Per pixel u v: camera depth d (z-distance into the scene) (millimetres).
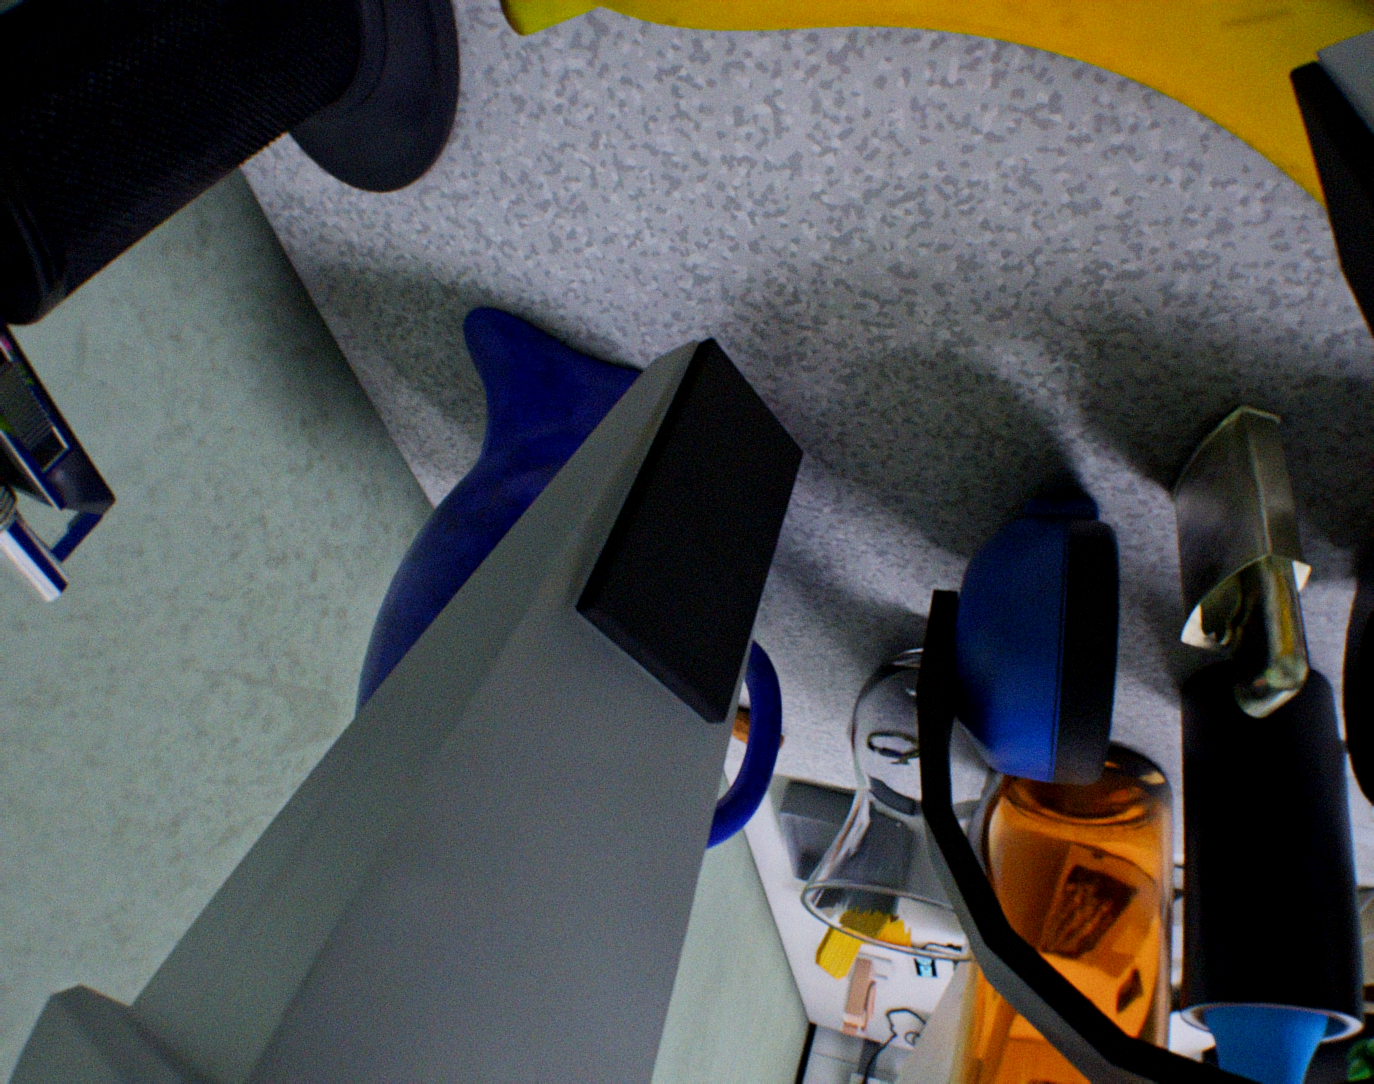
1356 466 171
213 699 238
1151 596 225
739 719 353
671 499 64
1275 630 136
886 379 198
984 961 151
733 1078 1101
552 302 212
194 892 236
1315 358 156
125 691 209
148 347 203
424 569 186
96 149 101
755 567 71
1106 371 176
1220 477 168
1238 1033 180
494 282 213
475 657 52
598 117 168
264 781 260
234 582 241
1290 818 196
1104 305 165
